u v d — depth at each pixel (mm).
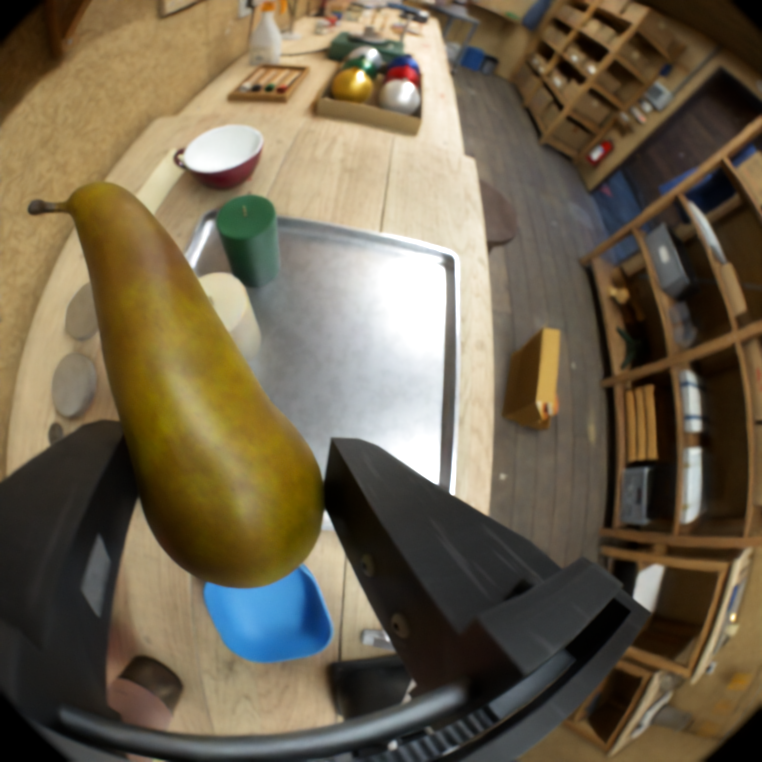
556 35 1683
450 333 330
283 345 286
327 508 96
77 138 180
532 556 58
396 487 78
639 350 1463
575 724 718
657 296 1200
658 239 1226
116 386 51
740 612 418
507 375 1413
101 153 243
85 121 176
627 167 2728
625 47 962
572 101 1690
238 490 62
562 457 1383
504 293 1543
